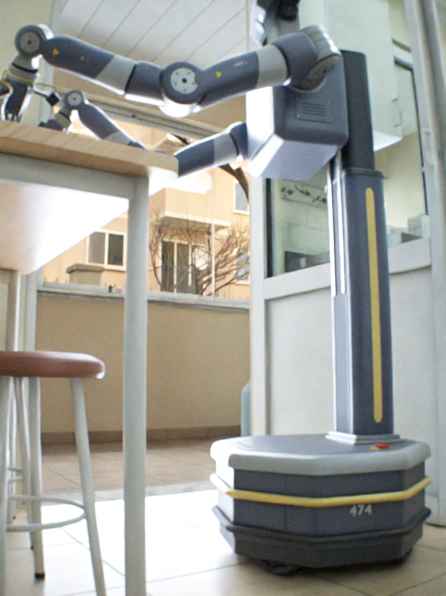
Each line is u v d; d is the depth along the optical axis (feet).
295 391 6.614
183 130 14.338
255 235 7.453
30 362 2.748
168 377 12.816
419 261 5.076
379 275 4.328
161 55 13.109
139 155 2.701
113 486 6.845
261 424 7.027
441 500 4.627
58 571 3.602
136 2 11.020
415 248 5.126
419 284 5.147
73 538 4.458
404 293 5.299
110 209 3.420
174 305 13.105
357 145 4.506
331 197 4.717
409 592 3.182
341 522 3.494
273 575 3.620
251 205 8.152
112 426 11.927
